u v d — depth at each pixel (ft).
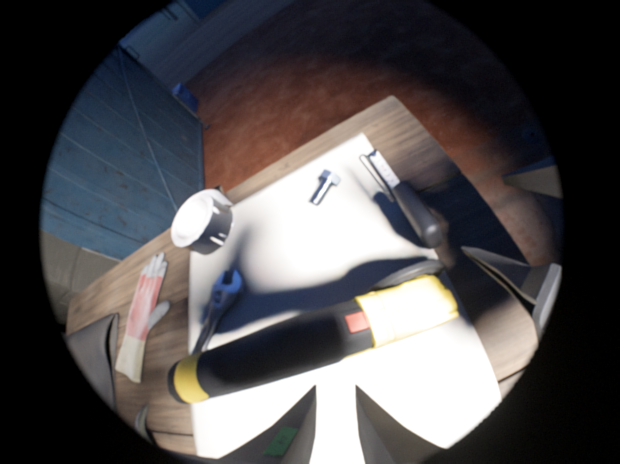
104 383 1.303
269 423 0.792
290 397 0.802
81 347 1.466
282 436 0.201
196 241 1.206
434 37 4.928
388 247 0.865
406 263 0.811
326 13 8.421
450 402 0.580
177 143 6.342
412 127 1.035
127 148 4.451
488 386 0.547
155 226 4.212
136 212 3.922
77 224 2.786
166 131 6.067
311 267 0.986
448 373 0.617
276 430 0.214
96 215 3.196
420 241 0.818
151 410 1.078
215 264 1.283
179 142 6.444
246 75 9.110
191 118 7.982
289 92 6.802
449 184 0.848
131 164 4.365
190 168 6.332
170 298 1.360
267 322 0.978
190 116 7.988
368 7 7.115
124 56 5.705
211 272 1.272
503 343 0.577
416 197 0.708
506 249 0.671
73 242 2.714
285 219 1.170
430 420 0.582
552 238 2.424
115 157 4.048
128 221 3.705
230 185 6.197
